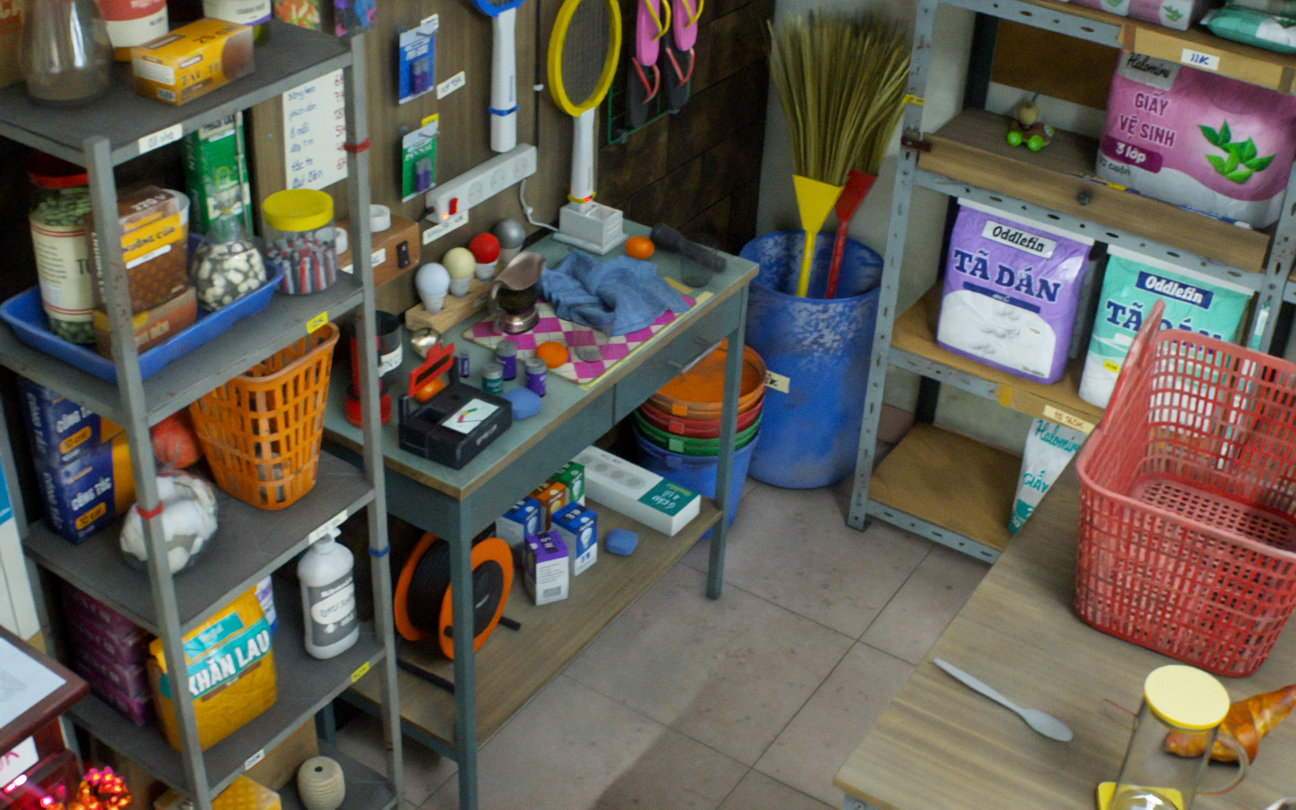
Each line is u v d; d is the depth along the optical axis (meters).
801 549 3.529
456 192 2.640
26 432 2.064
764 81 3.625
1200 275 2.971
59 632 2.240
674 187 3.420
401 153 2.533
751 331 3.559
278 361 2.187
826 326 3.471
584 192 2.950
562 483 3.108
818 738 3.025
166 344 1.821
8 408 2.023
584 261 2.802
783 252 3.735
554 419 2.482
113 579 2.017
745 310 2.998
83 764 2.374
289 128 2.284
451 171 2.667
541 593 2.943
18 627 2.042
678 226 3.496
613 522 3.186
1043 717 1.670
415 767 2.911
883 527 3.611
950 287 3.235
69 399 1.830
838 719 3.072
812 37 3.423
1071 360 3.302
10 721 1.718
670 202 3.427
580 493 3.163
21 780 1.852
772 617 3.326
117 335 1.706
